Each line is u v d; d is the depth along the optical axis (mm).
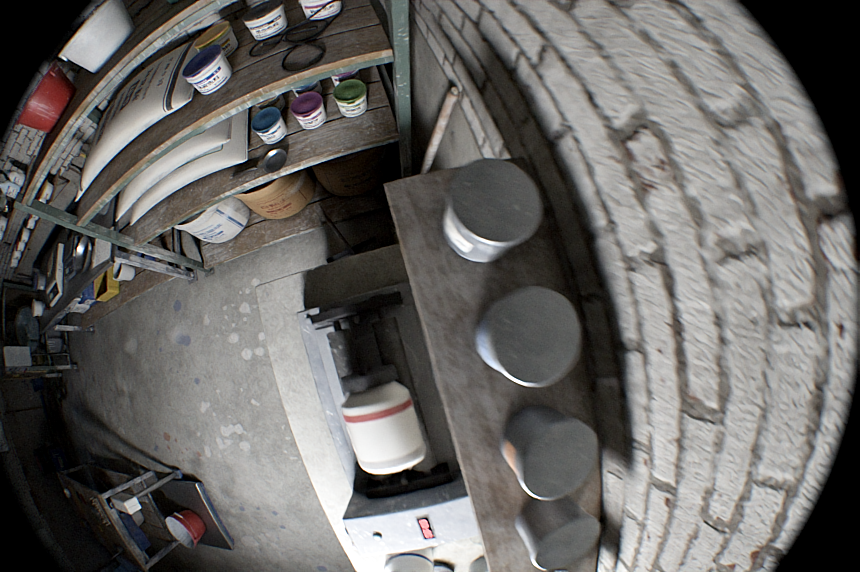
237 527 1696
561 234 415
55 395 1713
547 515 339
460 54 496
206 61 495
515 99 390
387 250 960
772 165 60
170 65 529
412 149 1536
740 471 110
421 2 525
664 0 56
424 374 866
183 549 1650
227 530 1691
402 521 677
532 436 316
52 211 414
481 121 553
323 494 911
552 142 349
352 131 1059
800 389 54
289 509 1717
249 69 619
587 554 391
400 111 920
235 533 1691
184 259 1501
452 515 678
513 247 424
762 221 91
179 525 1450
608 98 211
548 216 437
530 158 426
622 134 219
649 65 133
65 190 777
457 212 322
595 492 401
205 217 1325
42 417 1518
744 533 63
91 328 1746
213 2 247
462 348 416
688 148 145
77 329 1515
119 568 1482
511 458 352
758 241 100
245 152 1016
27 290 925
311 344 873
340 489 913
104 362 1764
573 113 278
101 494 917
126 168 604
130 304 1798
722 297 155
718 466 146
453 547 898
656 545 218
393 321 793
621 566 298
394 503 723
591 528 298
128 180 647
